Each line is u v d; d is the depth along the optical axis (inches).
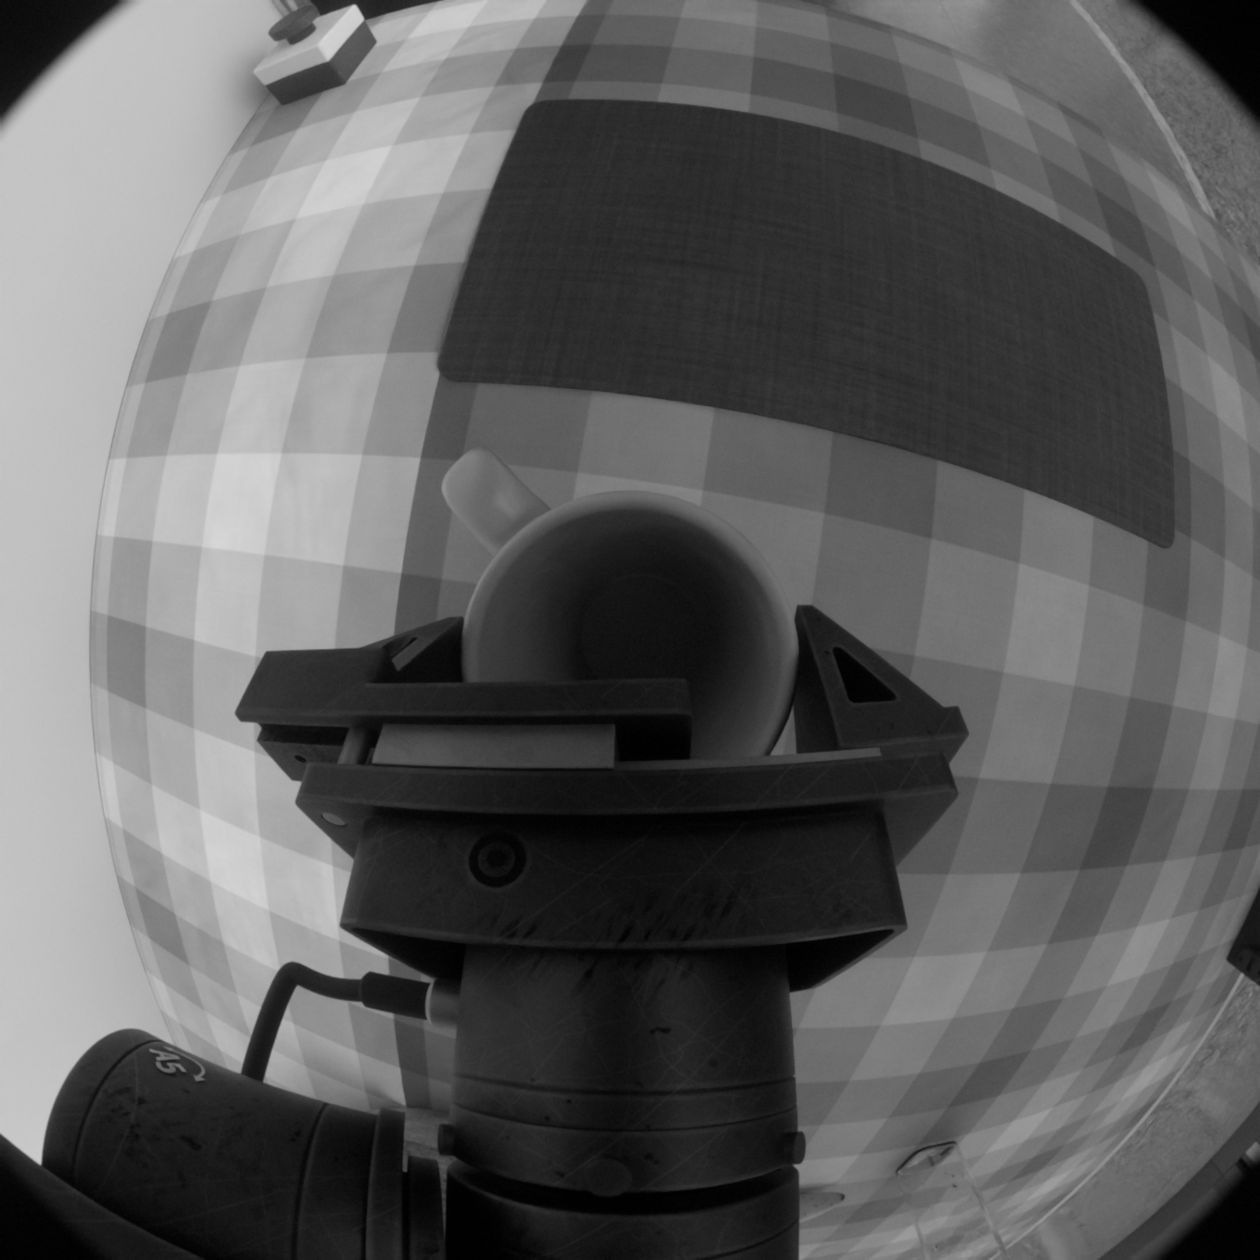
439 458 9.12
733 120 8.05
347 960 10.17
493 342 8.81
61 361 6.73
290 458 9.28
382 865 2.79
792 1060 2.54
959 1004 9.46
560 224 8.53
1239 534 7.99
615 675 8.97
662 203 8.38
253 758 9.86
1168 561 8.33
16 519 6.72
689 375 8.69
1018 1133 9.86
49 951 6.96
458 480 5.41
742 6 7.50
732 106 8.07
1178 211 6.88
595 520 5.57
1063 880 9.08
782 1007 2.69
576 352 8.76
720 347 8.61
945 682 8.94
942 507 8.68
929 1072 9.68
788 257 8.36
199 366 9.24
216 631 9.68
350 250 8.84
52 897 7.70
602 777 3.01
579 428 8.95
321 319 9.01
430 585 9.31
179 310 9.15
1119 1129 9.81
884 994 9.52
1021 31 27.66
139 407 9.42
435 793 2.97
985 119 7.47
